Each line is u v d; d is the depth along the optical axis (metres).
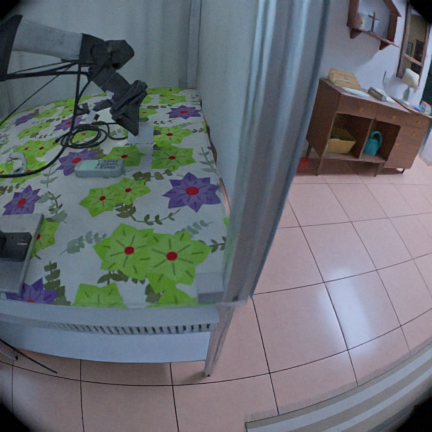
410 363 0.921
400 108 1.608
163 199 0.567
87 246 0.461
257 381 0.966
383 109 1.606
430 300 1.216
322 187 1.986
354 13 1.248
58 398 0.772
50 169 0.631
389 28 1.335
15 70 0.850
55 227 0.486
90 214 0.521
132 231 0.497
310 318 1.201
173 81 1.109
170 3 0.831
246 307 1.246
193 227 0.515
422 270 1.404
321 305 1.255
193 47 0.973
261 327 1.168
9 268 0.381
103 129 0.797
